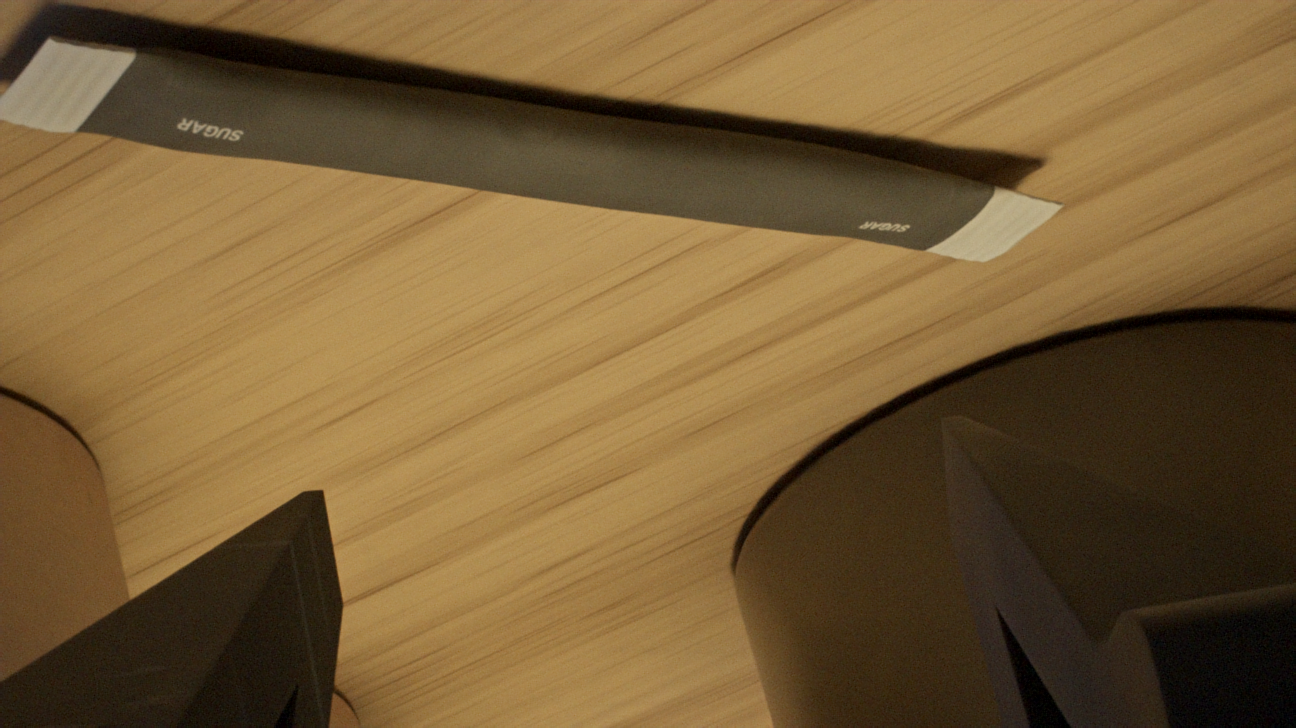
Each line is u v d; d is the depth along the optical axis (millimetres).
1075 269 399
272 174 343
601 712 474
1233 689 214
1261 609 218
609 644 455
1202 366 410
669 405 403
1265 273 411
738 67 347
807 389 408
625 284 378
